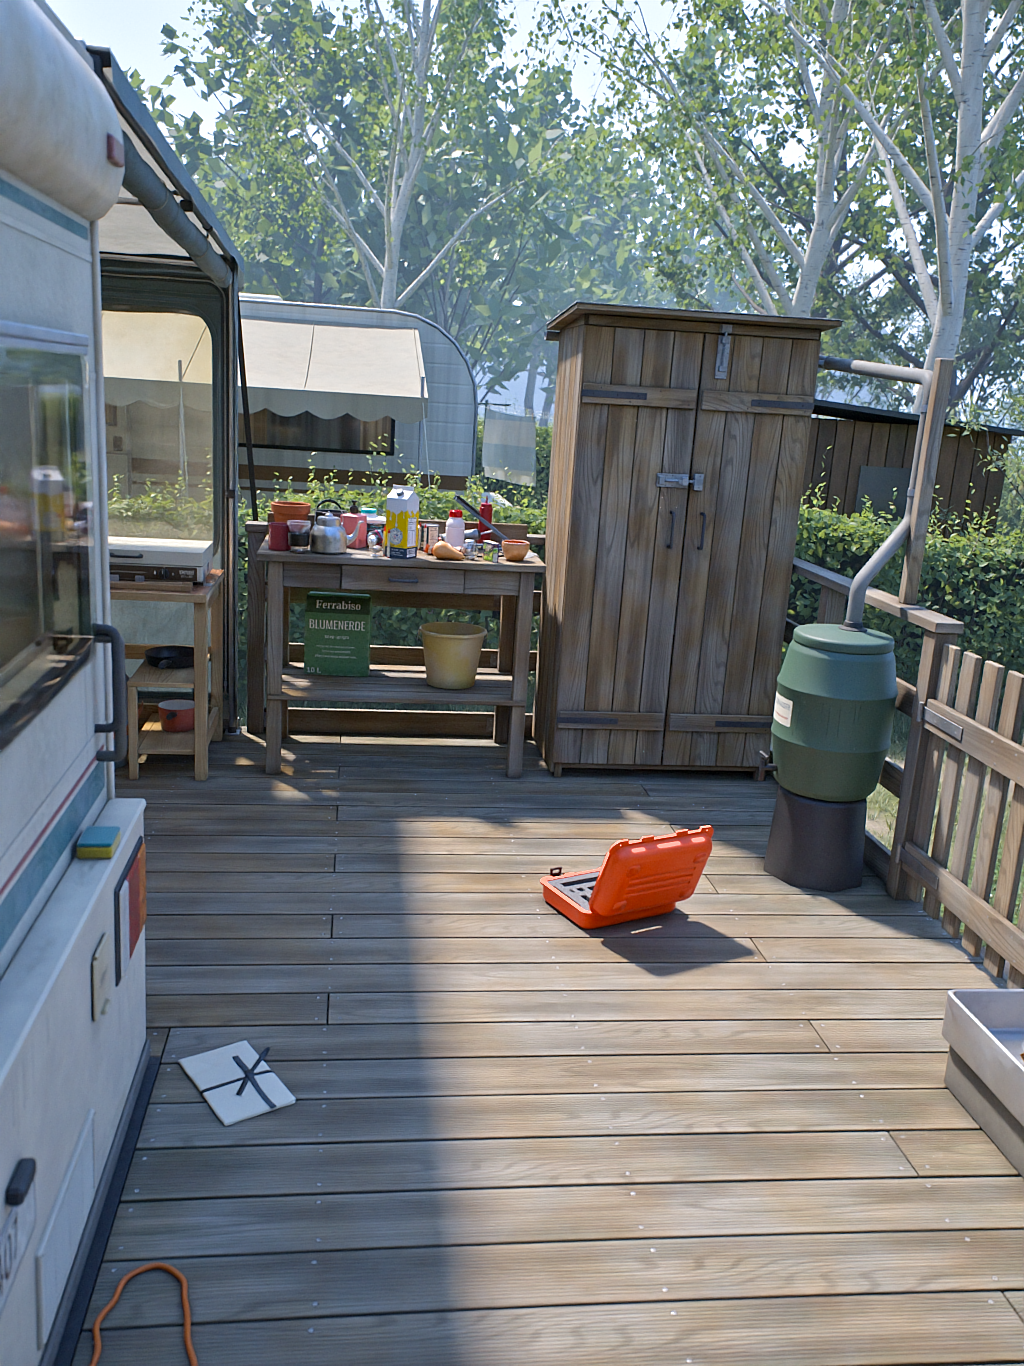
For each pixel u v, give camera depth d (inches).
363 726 198.64
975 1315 78.97
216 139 1676.93
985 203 853.94
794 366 170.06
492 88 1441.05
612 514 172.24
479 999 114.63
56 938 71.02
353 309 364.80
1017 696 120.86
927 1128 98.90
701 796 177.90
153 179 105.72
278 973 117.34
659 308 161.97
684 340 167.14
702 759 184.02
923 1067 108.02
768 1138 95.99
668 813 169.62
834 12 637.15
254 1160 89.41
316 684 179.89
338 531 169.04
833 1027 113.86
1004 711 123.13
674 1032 110.97
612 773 186.21
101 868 81.21
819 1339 75.97
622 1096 100.31
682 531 174.22
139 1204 84.18
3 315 63.68
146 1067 100.50
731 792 180.62
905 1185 91.49
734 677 181.17
